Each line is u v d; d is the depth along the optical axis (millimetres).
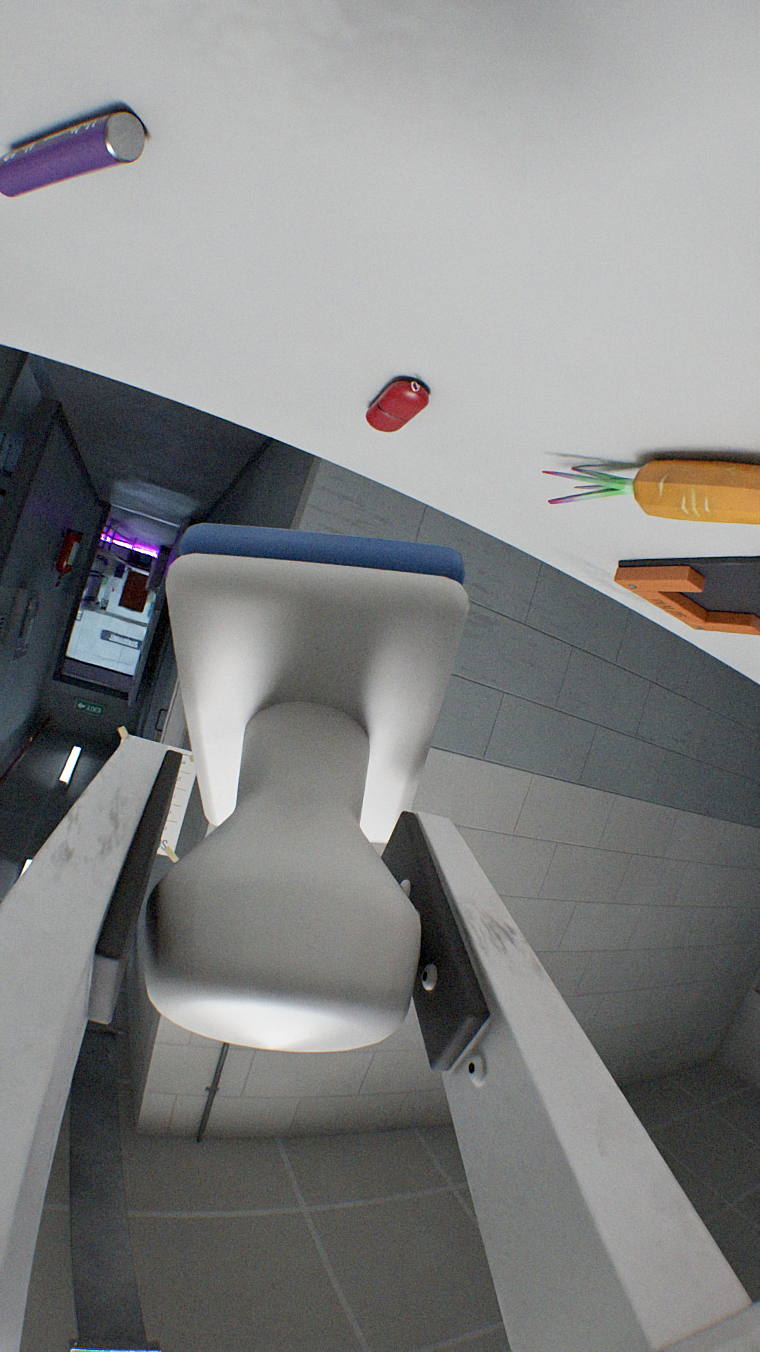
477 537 1670
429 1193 1607
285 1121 1728
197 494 4428
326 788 59
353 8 77
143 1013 1793
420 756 72
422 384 271
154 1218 1208
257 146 133
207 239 188
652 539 368
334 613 57
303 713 64
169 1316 886
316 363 279
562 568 522
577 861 2030
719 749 2292
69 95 110
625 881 2165
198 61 98
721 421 205
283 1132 1733
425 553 61
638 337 177
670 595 432
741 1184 1716
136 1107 1589
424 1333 995
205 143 134
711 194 103
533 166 118
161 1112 1546
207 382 337
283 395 331
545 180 122
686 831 2282
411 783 76
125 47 92
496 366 233
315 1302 1058
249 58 97
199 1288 1010
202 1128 1585
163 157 142
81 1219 975
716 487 225
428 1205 1546
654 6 56
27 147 126
